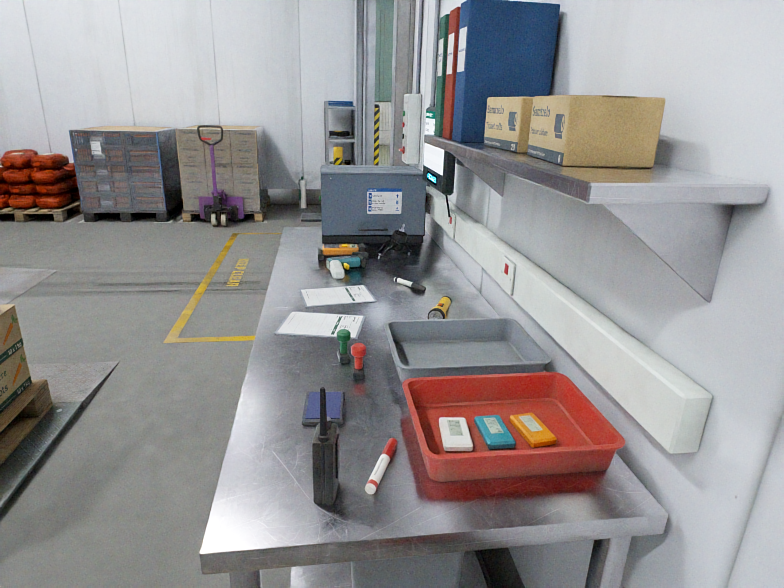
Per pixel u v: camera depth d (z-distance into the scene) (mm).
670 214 691
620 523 799
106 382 2910
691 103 778
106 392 2812
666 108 834
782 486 637
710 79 740
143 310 3906
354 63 7468
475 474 860
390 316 1528
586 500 831
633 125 755
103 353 3236
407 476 872
